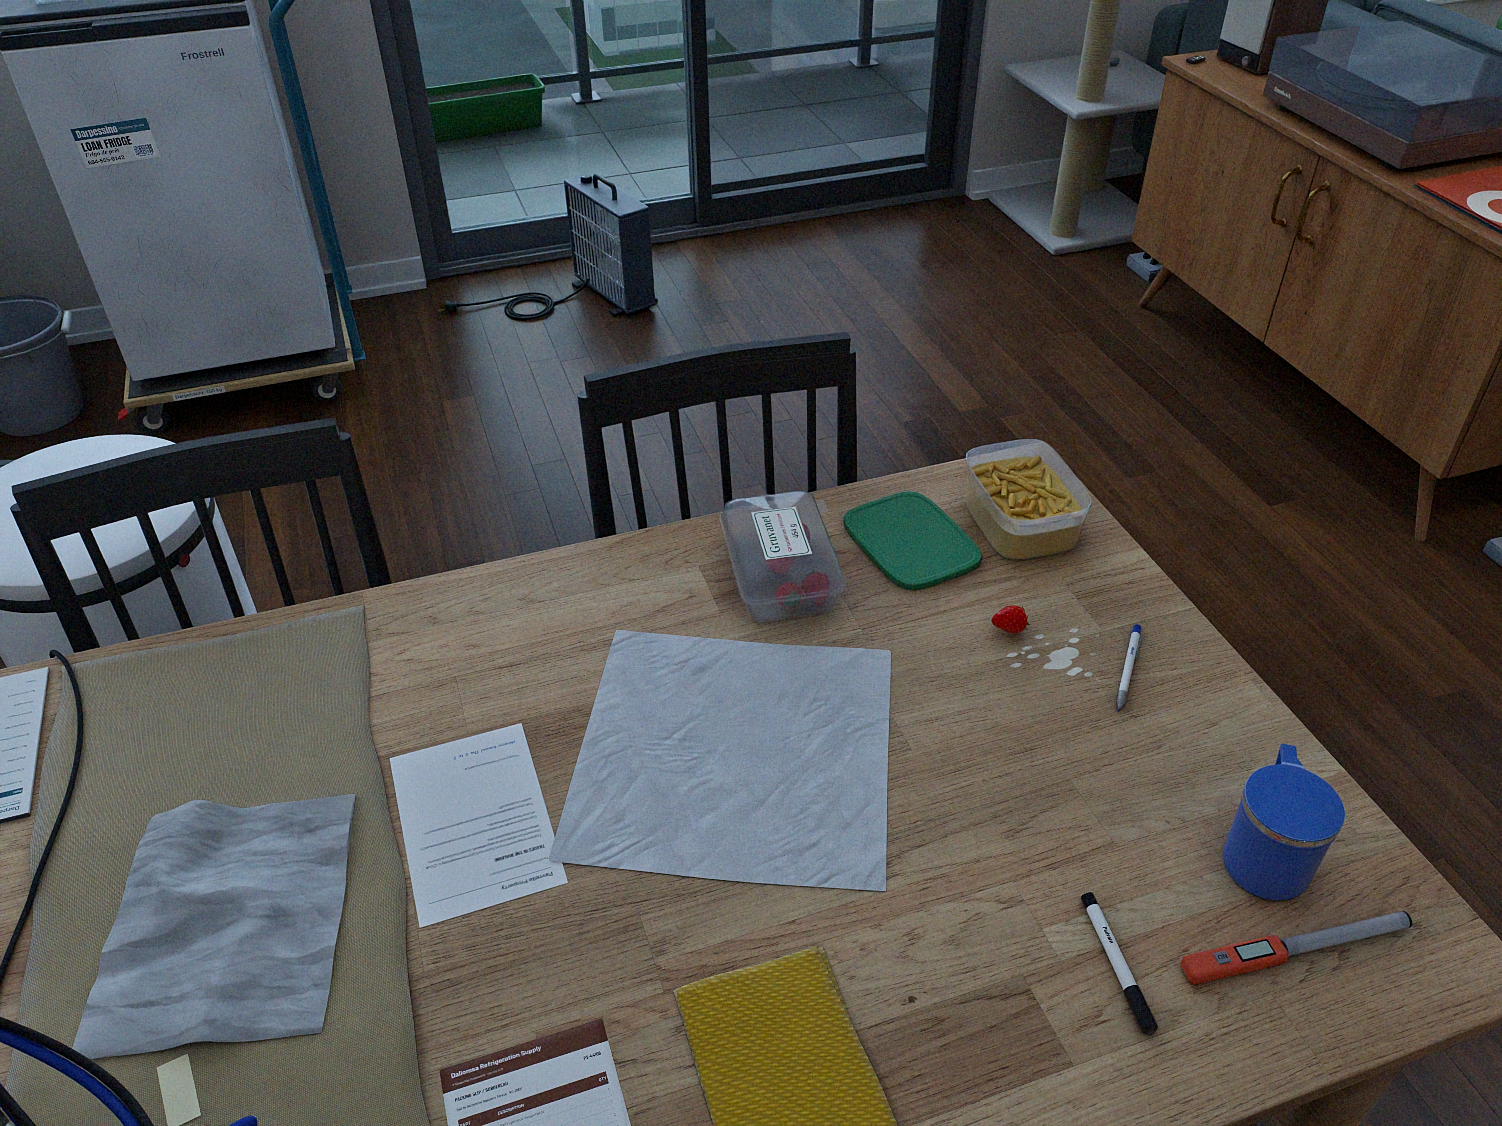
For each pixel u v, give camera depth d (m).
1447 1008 1.059
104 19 2.476
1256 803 1.102
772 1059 1.023
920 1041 1.038
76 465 1.764
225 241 2.792
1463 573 2.626
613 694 1.344
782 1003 1.059
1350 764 2.226
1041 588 1.476
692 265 3.724
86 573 1.600
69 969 1.090
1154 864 1.173
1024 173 4.087
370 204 3.441
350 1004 1.062
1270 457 2.953
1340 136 2.618
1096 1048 1.033
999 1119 0.987
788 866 1.172
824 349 1.682
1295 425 3.056
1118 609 1.447
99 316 3.370
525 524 2.768
